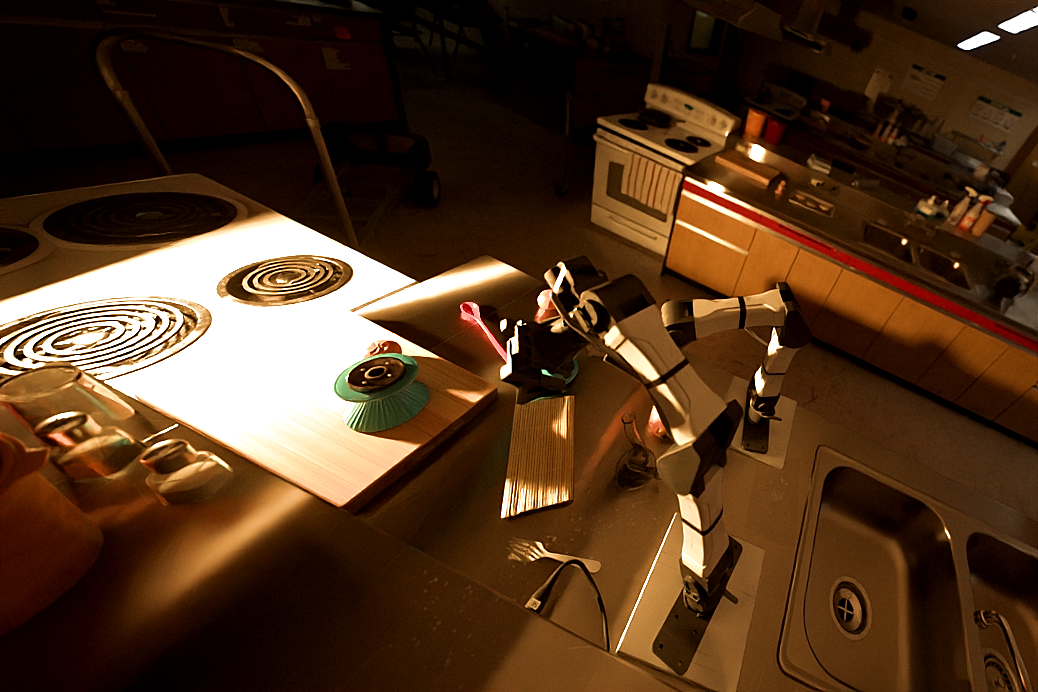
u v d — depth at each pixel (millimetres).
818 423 1077
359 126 2196
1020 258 2729
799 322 732
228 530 461
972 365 2388
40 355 649
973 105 7577
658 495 784
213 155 2204
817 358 2605
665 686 482
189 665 382
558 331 516
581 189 3326
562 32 3935
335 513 504
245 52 1146
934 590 899
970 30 4992
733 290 2618
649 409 932
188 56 2001
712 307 702
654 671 583
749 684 608
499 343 927
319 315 800
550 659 467
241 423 618
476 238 2400
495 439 763
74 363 628
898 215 2684
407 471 674
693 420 455
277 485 507
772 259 2413
